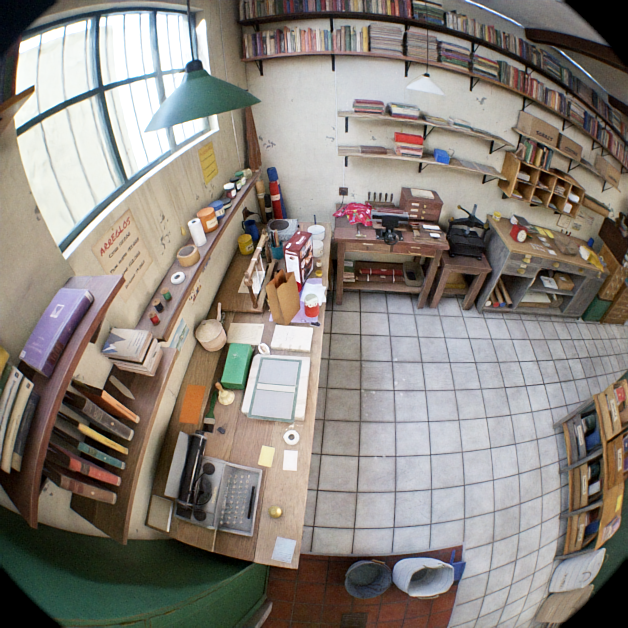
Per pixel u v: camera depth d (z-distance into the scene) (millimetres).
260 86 1721
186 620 291
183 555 755
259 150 2079
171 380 1214
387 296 2881
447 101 1612
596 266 1834
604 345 2143
